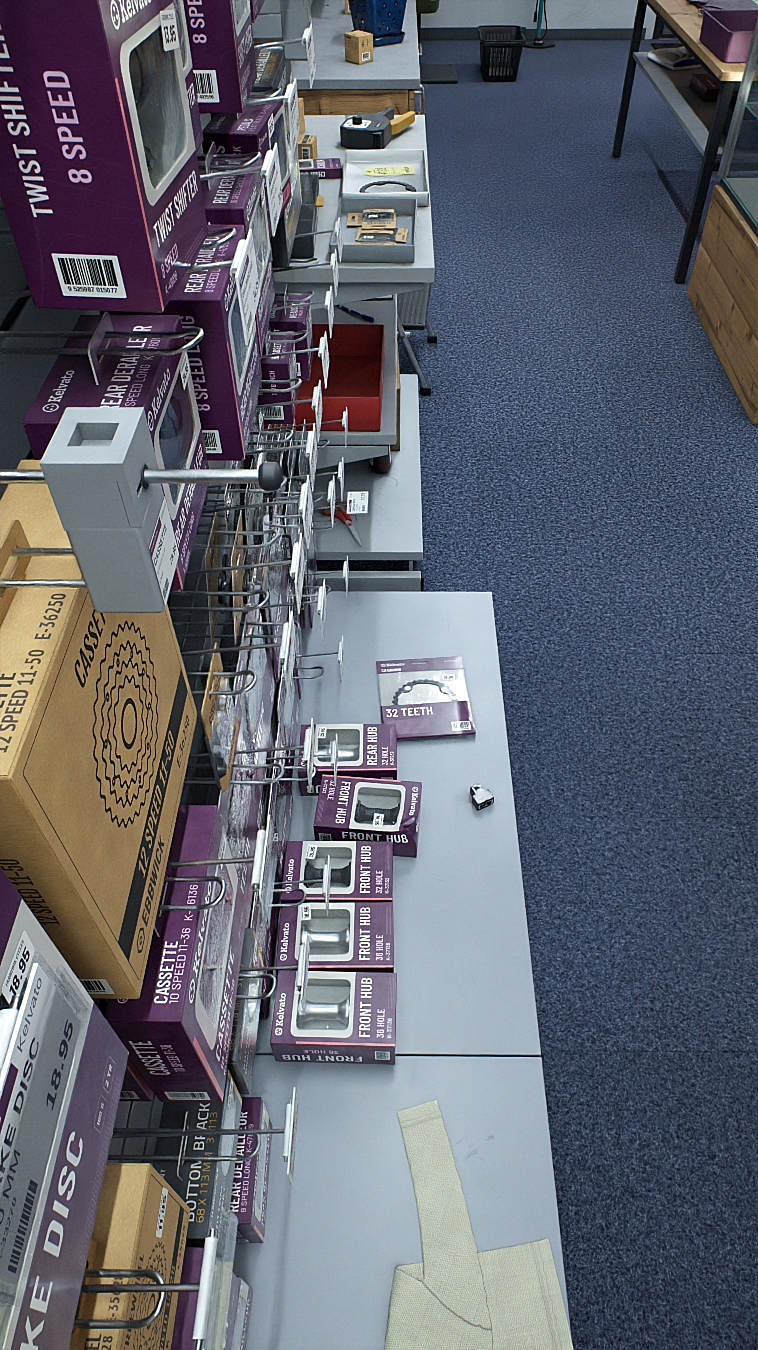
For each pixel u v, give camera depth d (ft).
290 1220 3.637
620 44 21.103
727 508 8.616
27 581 1.251
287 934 4.229
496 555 8.149
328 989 4.212
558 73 19.383
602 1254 4.423
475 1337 3.355
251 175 2.541
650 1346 4.171
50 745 1.206
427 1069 4.043
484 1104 3.939
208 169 2.436
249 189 2.470
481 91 18.465
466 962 4.391
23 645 1.235
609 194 14.382
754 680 7.067
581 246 12.957
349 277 5.609
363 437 6.624
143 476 1.144
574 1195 4.601
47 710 1.195
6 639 1.243
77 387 1.725
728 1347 4.166
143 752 1.650
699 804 6.259
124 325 1.903
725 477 8.970
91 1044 1.344
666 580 7.897
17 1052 0.644
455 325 11.275
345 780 4.845
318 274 5.597
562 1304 3.432
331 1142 3.837
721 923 5.638
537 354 10.744
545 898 5.765
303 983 2.675
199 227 1.645
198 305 1.999
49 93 1.245
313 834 4.904
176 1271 1.870
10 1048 0.636
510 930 4.507
